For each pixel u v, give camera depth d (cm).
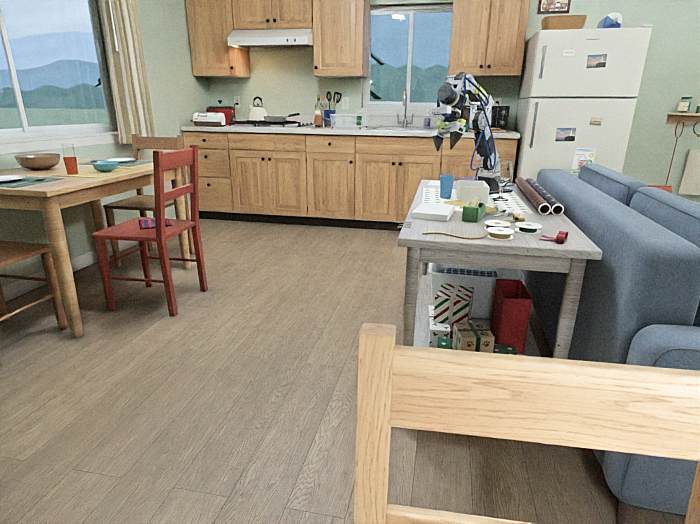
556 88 344.1
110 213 313.9
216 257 349.6
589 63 334.6
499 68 386.1
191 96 443.6
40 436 161.6
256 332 235.8
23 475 144.8
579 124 348.8
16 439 160.1
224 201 445.1
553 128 353.2
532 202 189.2
